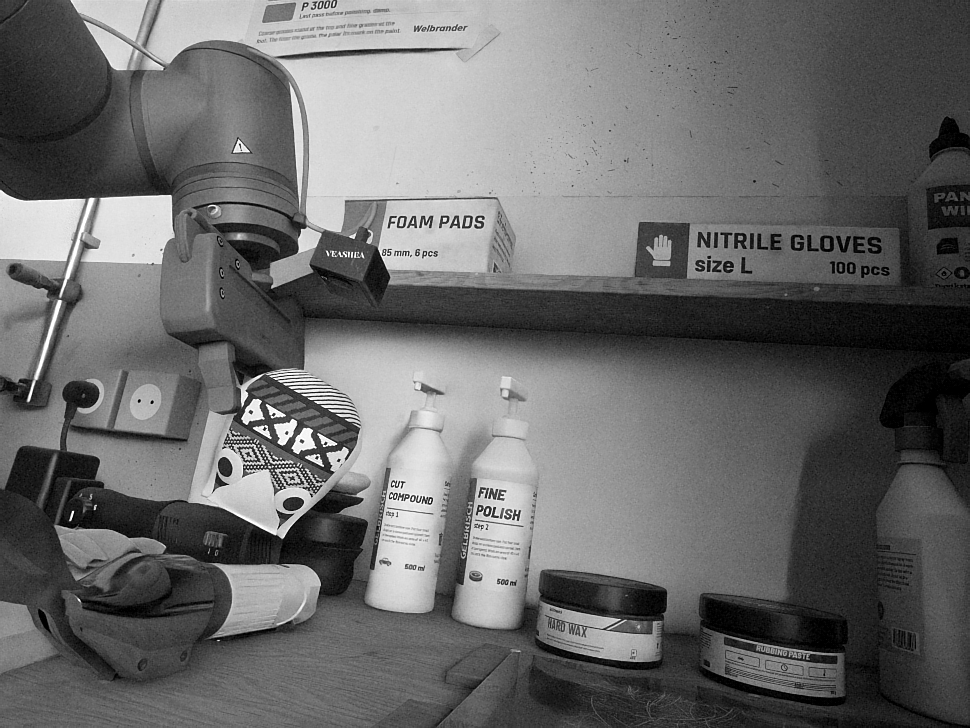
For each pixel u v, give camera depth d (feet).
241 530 1.968
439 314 2.419
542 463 2.316
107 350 3.045
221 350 1.413
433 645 1.422
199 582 0.997
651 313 2.098
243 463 1.453
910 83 2.475
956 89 2.427
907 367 2.117
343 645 1.309
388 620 1.645
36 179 1.592
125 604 0.858
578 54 2.869
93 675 0.923
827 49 2.594
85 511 2.104
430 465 1.883
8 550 0.740
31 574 0.768
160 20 3.584
